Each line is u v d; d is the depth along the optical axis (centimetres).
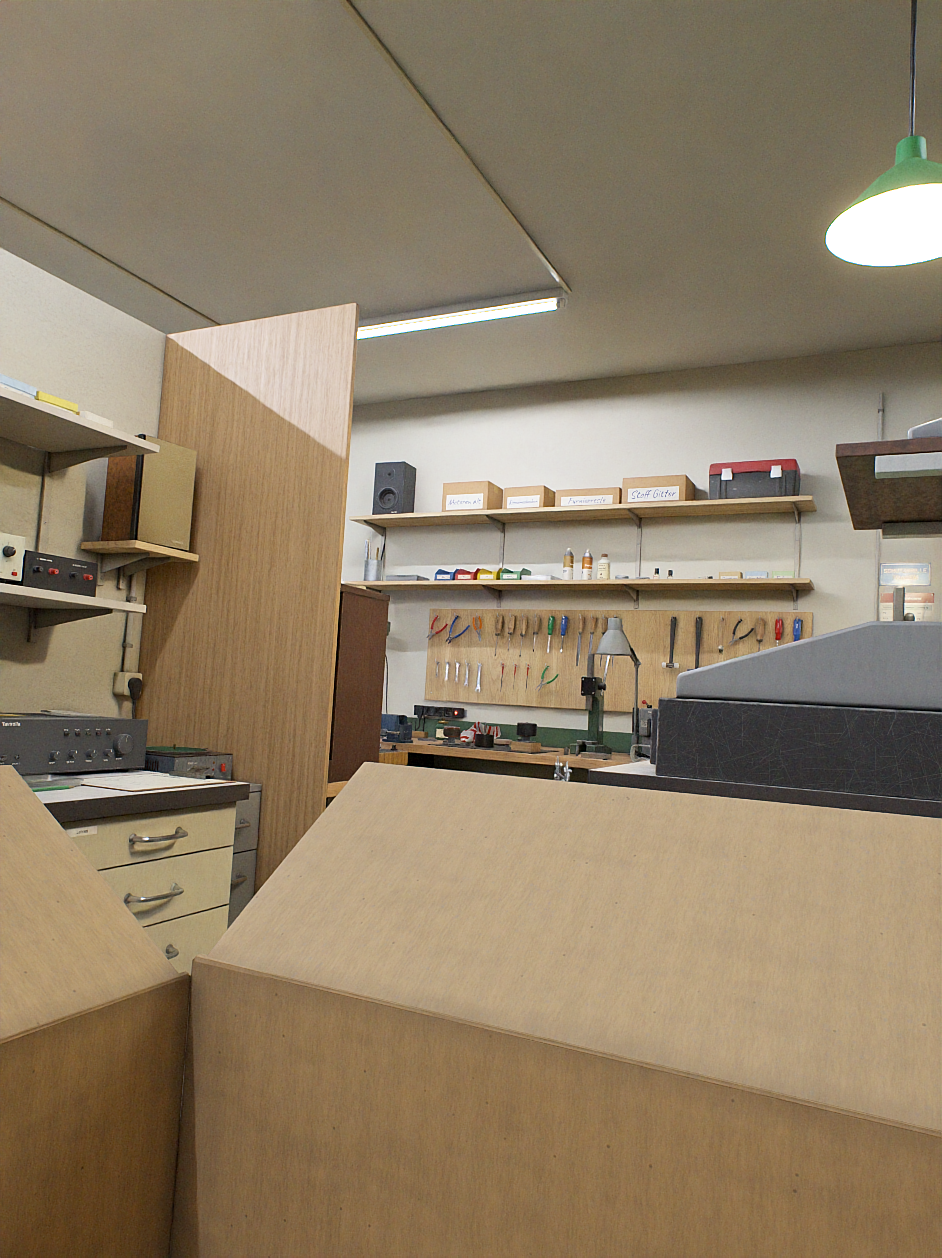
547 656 455.4
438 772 30.3
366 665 255.4
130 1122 22.8
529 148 270.8
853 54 224.9
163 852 189.2
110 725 213.2
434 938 23.5
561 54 230.7
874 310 365.1
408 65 237.9
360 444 520.7
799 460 412.1
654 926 22.4
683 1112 18.7
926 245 181.8
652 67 233.5
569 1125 19.7
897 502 130.6
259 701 248.6
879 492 125.4
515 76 239.8
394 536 504.7
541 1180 19.8
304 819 238.5
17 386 203.0
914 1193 16.7
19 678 233.4
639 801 26.9
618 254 331.5
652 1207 18.8
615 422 453.1
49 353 239.7
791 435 414.7
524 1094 20.2
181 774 212.3
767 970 20.6
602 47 227.4
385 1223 21.4
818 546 405.1
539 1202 19.8
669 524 436.1
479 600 477.6
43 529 237.5
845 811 24.7
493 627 470.1
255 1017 23.6
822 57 226.5
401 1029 21.7
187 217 322.6
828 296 355.2
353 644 249.2
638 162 274.7
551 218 309.4
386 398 509.5
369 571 489.3
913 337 388.6
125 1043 22.6
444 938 23.5
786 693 104.7
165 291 385.3
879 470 107.5
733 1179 18.1
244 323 263.7
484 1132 20.5
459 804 28.5
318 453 247.5
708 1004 20.1
